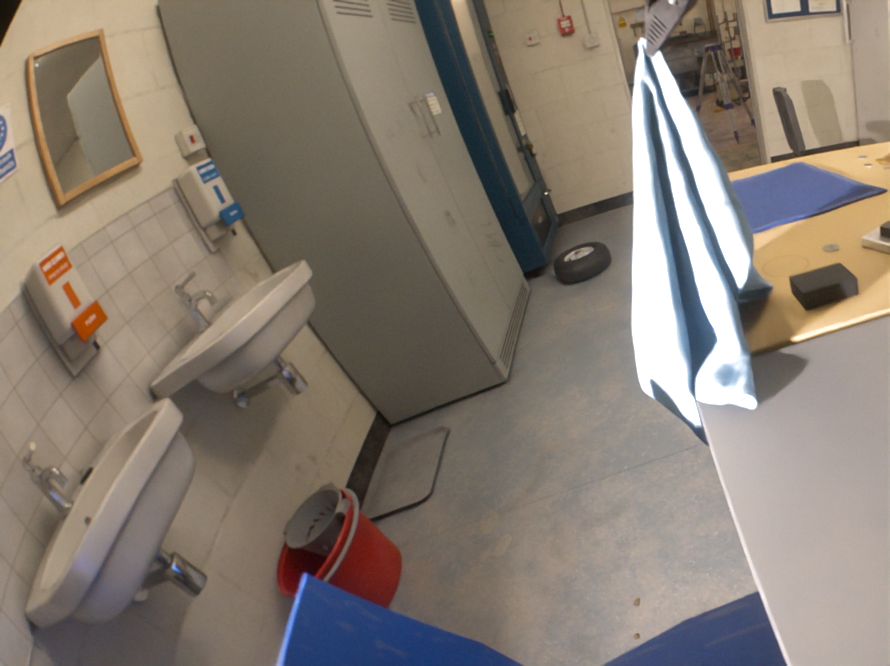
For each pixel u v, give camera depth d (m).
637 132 0.348
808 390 0.454
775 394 0.454
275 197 0.932
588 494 1.282
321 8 0.710
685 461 1.352
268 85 0.741
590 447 1.425
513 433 1.506
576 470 1.355
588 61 2.566
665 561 1.106
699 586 1.050
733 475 0.384
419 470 1.394
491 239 1.916
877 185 0.890
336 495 0.984
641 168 0.360
